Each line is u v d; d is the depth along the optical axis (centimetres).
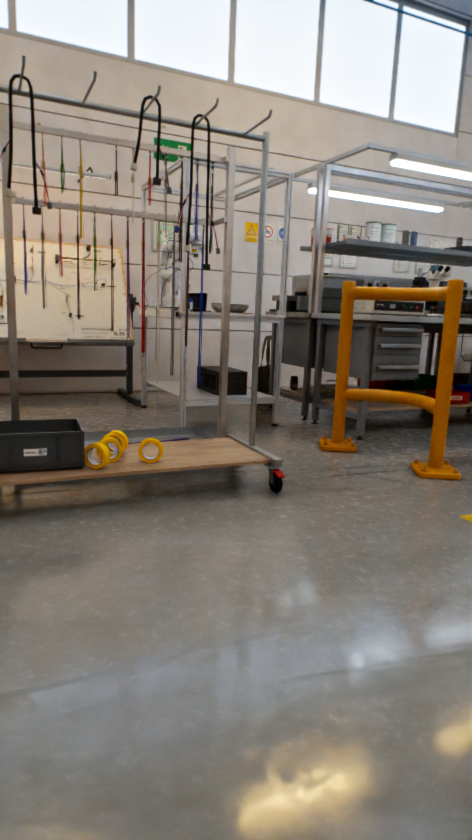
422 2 635.1
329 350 431.0
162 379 590.0
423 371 740.4
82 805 96.9
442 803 100.3
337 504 257.0
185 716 118.9
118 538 209.0
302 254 631.7
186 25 538.0
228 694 126.2
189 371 601.1
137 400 496.1
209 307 596.8
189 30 540.0
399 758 110.0
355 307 388.7
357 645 147.1
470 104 690.0
